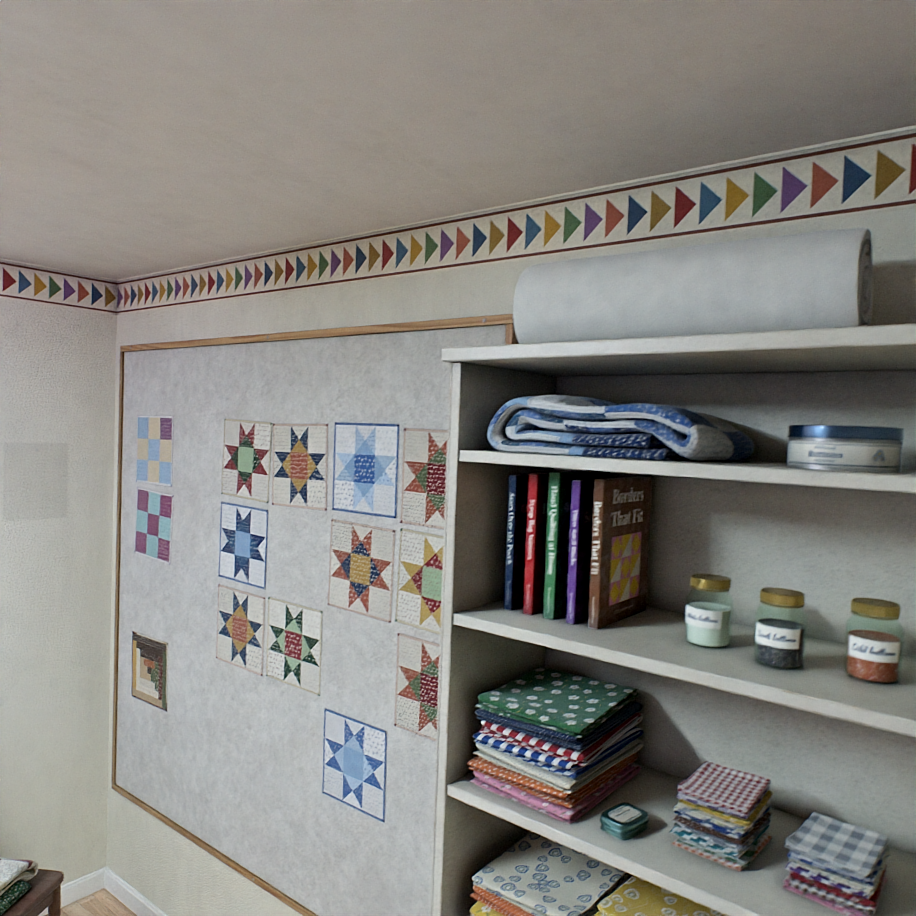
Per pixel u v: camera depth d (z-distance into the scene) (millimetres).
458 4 917
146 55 1074
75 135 1391
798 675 1076
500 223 1726
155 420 2619
